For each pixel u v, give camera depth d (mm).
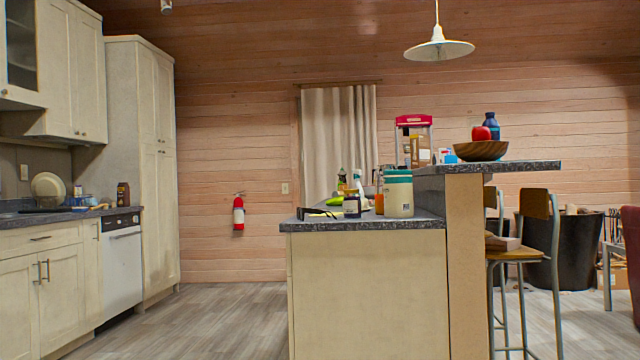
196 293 4640
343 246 1740
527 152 4858
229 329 3448
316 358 1749
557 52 4743
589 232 4121
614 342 2924
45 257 2758
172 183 4622
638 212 2903
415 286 1720
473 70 4900
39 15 3105
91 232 3248
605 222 4798
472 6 4266
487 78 4889
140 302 3966
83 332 3104
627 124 4780
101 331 3459
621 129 4784
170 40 4658
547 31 4509
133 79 3968
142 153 3990
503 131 4877
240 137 5100
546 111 4842
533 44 4654
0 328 2410
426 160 2936
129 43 3970
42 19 3134
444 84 4924
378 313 1730
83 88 3628
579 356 2719
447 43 2938
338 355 1742
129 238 3763
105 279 3394
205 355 2936
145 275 3970
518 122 4865
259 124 5080
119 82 3978
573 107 4821
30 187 3261
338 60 4872
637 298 3016
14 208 3312
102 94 3895
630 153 4778
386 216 1811
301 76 5043
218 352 2981
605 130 4797
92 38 3787
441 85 4926
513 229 4870
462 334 1693
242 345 3096
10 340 2475
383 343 1729
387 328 1728
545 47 4686
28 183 3479
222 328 3478
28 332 2609
